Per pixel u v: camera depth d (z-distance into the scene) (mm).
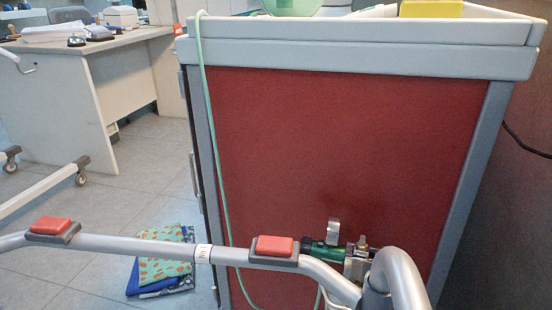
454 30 393
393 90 462
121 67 2189
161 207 1585
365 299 316
